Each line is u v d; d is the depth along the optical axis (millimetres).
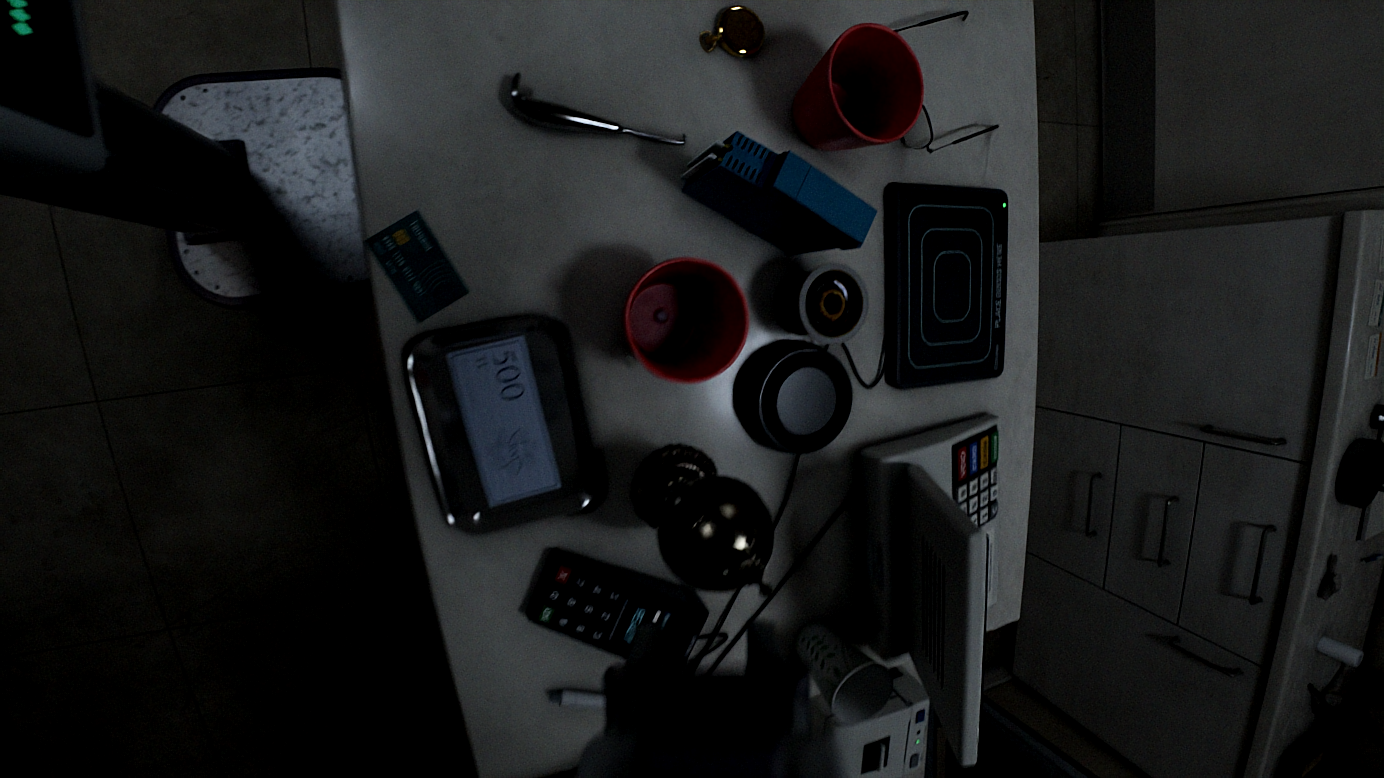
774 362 547
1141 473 1461
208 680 1264
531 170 483
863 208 442
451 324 486
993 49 604
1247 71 1369
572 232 503
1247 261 1144
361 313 1247
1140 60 1637
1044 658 1860
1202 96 1489
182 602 1220
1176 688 1407
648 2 487
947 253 608
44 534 1107
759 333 574
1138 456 1465
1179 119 1563
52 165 304
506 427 504
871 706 581
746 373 577
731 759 106
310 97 926
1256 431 1172
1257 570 1165
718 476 458
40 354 1055
